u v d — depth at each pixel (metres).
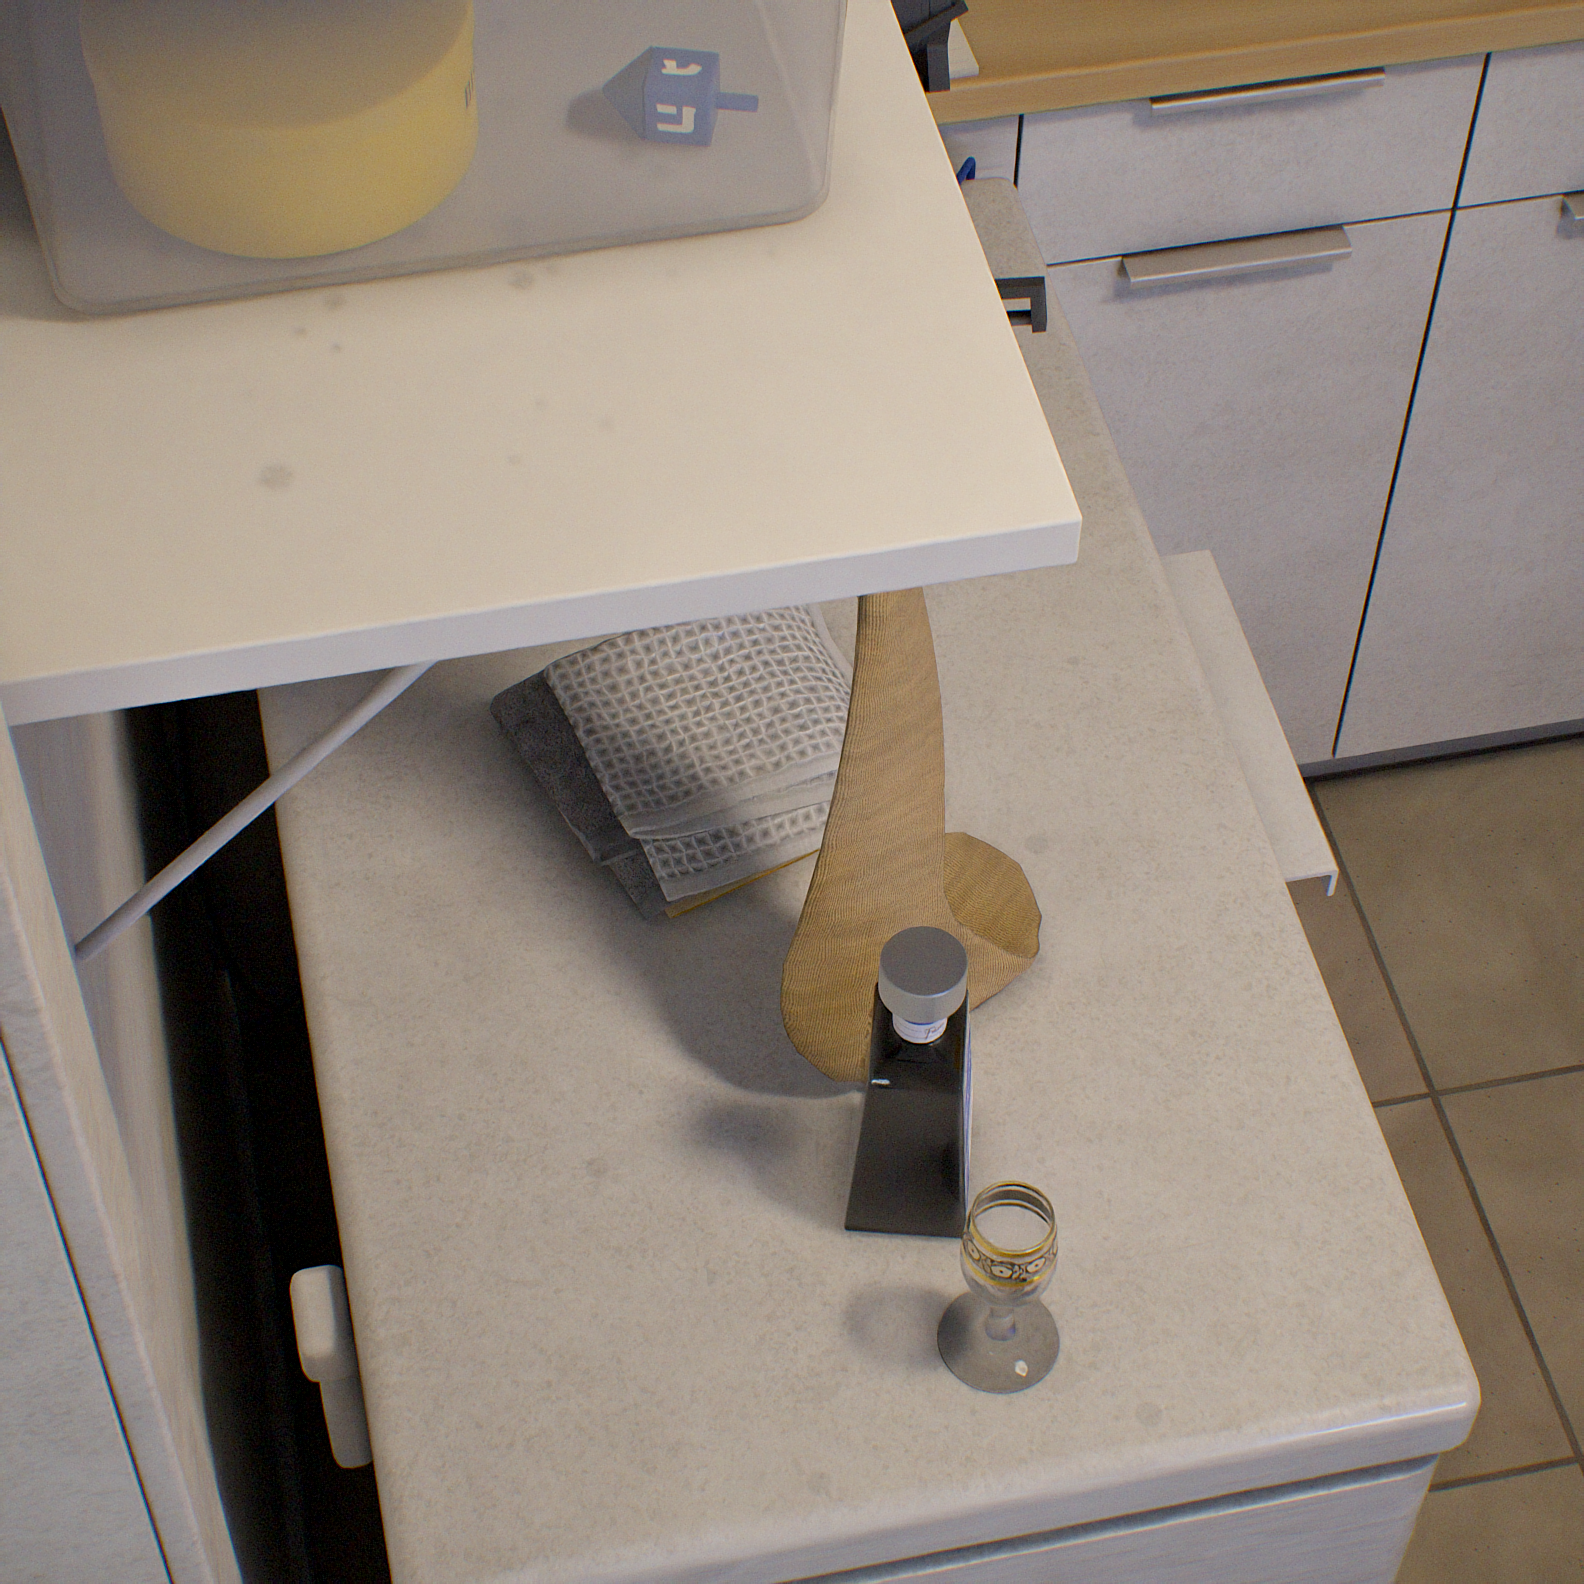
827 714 1.764
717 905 1.723
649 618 1.042
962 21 2.104
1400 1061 2.694
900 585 1.056
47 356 1.088
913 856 1.587
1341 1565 1.663
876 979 1.609
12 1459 1.184
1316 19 2.111
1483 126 2.219
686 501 1.051
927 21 1.367
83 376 1.083
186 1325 1.637
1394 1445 1.564
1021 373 1.090
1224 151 2.185
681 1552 1.498
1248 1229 1.606
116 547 1.035
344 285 1.112
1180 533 2.479
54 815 1.337
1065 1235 1.602
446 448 1.065
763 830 1.730
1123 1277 1.588
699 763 1.738
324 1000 1.683
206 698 2.385
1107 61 2.081
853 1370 1.554
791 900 1.726
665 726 1.754
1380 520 2.518
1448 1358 1.563
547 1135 1.633
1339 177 2.227
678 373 1.088
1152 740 1.798
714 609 1.045
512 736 1.778
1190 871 1.742
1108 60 2.082
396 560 1.034
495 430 1.070
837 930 1.576
